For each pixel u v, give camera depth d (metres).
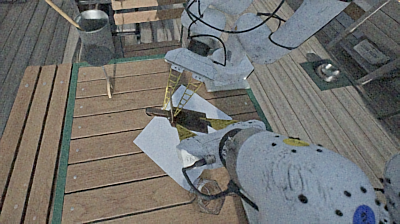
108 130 0.599
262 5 2.266
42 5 2.149
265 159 0.167
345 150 1.273
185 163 0.266
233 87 0.696
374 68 1.542
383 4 1.389
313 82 1.604
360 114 1.436
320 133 1.338
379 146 1.295
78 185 0.508
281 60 1.745
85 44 1.324
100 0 1.348
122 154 0.558
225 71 0.649
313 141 1.303
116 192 0.501
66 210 0.475
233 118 0.635
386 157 1.253
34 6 2.134
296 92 1.539
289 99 1.498
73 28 1.930
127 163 0.543
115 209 0.479
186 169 0.238
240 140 0.212
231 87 0.696
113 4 0.956
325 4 0.330
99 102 0.657
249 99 0.681
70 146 0.567
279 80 1.607
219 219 0.472
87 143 0.574
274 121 1.384
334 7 0.331
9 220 0.670
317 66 1.679
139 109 0.646
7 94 1.457
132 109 0.649
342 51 1.842
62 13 1.091
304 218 0.132
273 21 2.087
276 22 2.078
